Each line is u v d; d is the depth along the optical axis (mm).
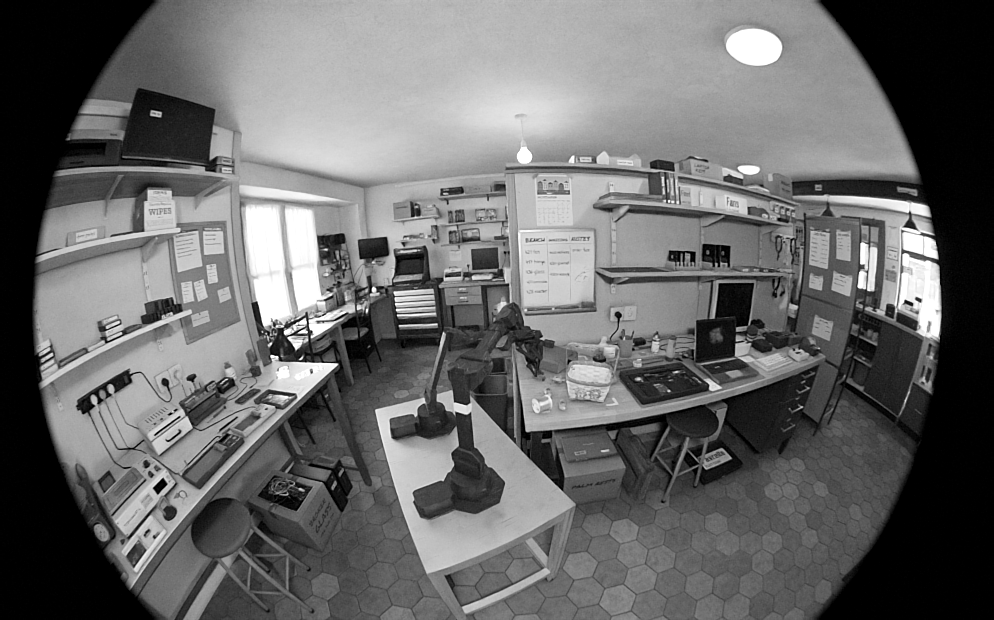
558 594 775
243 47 443
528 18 686
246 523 552
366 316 3785
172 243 722
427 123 1759
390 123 1652
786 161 1435
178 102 419
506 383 2123
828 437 894
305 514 932
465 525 654
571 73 1109
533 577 800
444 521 668
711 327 1137
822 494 553
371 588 794
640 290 1503
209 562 493
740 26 347
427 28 721
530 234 1438
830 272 976
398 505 1350
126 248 439
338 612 617
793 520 571
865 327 1068
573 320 1564
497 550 585
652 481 1328
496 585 859
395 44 793
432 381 1108
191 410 705
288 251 2524
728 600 412
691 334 1540
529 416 974
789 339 1097
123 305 452
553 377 1243
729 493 1015
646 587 689
